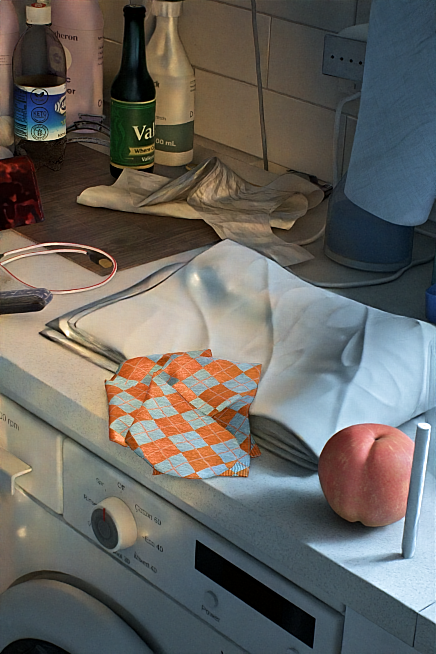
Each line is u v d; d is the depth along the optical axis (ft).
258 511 3.535
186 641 4.173
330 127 5.889
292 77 5.979
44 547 4.684
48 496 4.543
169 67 5.938
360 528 3.483
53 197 5.639
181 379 4.049
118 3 6.743
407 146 3.160
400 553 3.387
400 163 3.185
